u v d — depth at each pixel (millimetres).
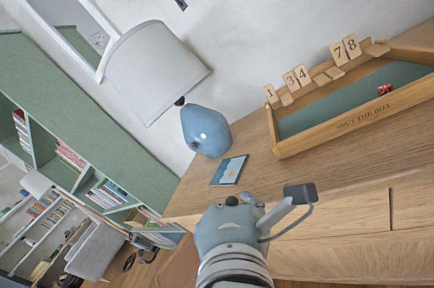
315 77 358
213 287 84
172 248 1479
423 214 193
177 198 460
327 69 359
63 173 1208
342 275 490
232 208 153
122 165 779
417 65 215
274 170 288
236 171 357
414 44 264
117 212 1450
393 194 184
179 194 471
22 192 2333
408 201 185
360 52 303
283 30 411
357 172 182
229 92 582
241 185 318
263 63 485
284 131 341
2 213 2025
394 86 220
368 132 209
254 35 438
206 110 440
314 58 436
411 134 165
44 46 621
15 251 2093
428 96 173
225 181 356
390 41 327
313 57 435
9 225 2146
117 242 1967
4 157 2339
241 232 127
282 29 410
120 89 333
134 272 1617
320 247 345
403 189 174
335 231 280
